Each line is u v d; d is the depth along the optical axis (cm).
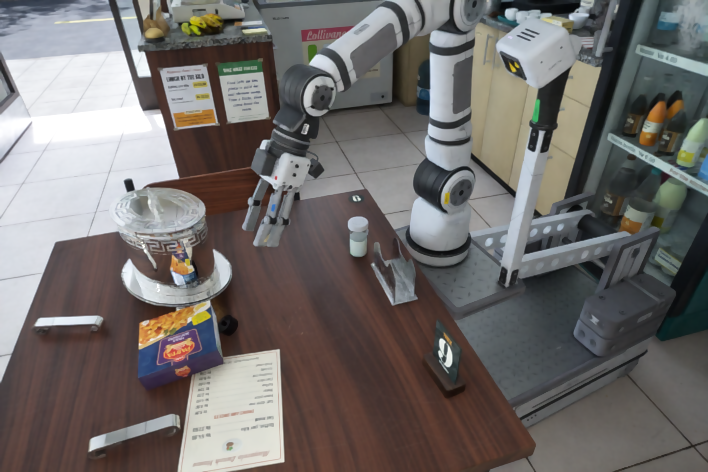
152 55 208.2
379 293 94.0
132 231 82.2
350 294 94.0
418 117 372.5
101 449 65.6
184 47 208.1
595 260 156.6
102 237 112.4
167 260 84.9
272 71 226.6
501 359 142.7
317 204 122.9
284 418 71.4
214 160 243.9
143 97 391.9
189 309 84.8
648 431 148.0
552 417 152.8
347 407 72.7
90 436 69.6
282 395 74.7
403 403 73.1
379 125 360.5
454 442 67.6
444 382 73.5
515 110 240.0
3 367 174.4
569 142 204.8
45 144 343.8
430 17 77.8
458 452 66.4
